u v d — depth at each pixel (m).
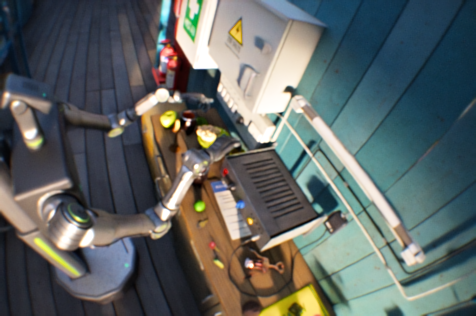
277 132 1.010
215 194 1.107
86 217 0.564
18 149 0.548
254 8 0.749
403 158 0.565
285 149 1.009
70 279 1.114
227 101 1.276
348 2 0.596
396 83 0.542
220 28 0.980
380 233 0.642
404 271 0.570
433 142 0.483
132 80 2.878
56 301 1.171
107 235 0.634
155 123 1.300
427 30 0.428
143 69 3.103
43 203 0.532
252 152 1.016
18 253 1.253
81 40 3.289
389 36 0.521
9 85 0.405
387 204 0.572
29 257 1.274
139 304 1.366
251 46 0.812
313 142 0.861
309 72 0.808
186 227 1.086
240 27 0.845
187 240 1.130
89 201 1.731
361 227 0.704
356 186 0.722
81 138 2.093
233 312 0.785
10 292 1.058
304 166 0.903
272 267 0.938
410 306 0.560
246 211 0.877
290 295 0.877
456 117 0.420
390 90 0.562
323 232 0.884
